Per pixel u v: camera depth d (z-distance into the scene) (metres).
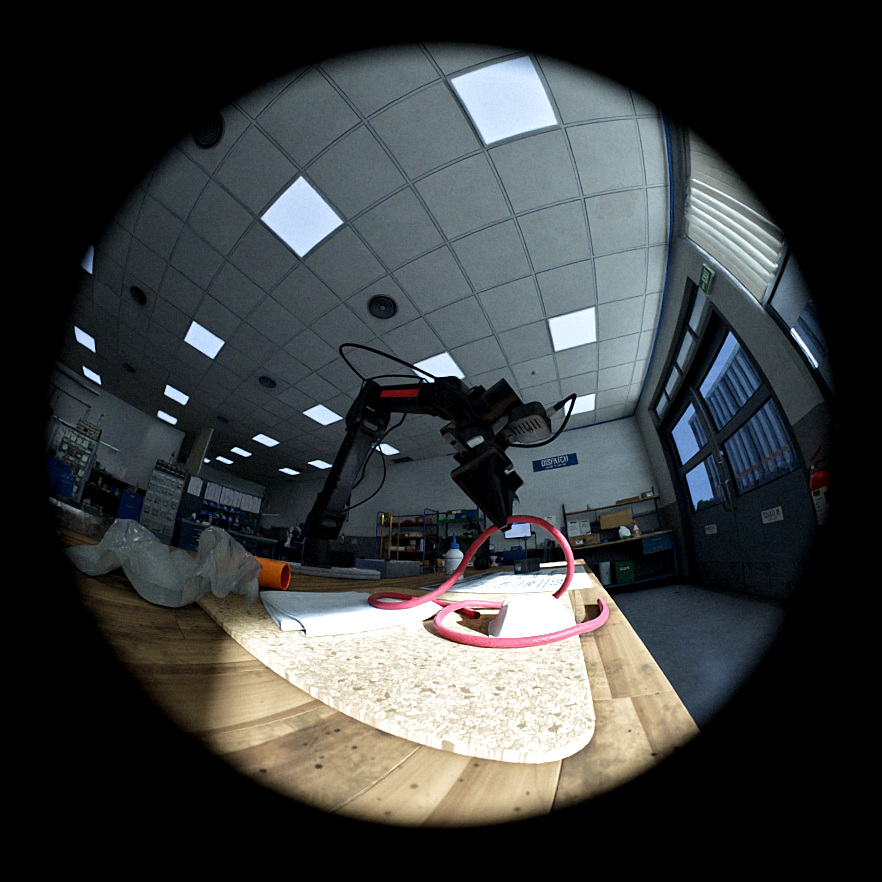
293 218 1.434
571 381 3.442
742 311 0.907
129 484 3.333
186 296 1.811
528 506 4.603
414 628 0.176
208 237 1.336
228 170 0.883
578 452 4.534
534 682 0.078
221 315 2.182
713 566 1.757
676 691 0.516
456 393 0.387
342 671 0.088
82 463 1.393
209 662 0.060
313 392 3.717
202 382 3.242
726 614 0.961
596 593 0.258
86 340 1.617
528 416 0.290
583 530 3.903
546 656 0.105
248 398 3.772
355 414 0.550
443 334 2.760
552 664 0.093
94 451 1.650
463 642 0.138
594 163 1.000
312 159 1.040
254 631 0.109
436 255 1.896
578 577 0.416
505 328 2.651
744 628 0.649
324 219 1.500
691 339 1.852
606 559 3.510
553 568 0.710
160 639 0.055
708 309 1.302
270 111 0.591
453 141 1.018
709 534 1.938
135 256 1.109
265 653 0.086
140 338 2.087
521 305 2.354
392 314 2.500
